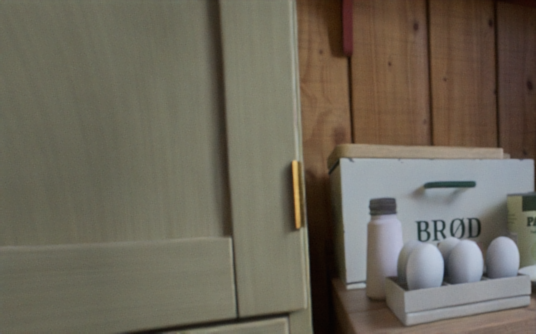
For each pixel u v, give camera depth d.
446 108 0.954
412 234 0.670
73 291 0.334
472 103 0.981
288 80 0.386
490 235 0.729
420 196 0.672
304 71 0.827
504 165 0.734
